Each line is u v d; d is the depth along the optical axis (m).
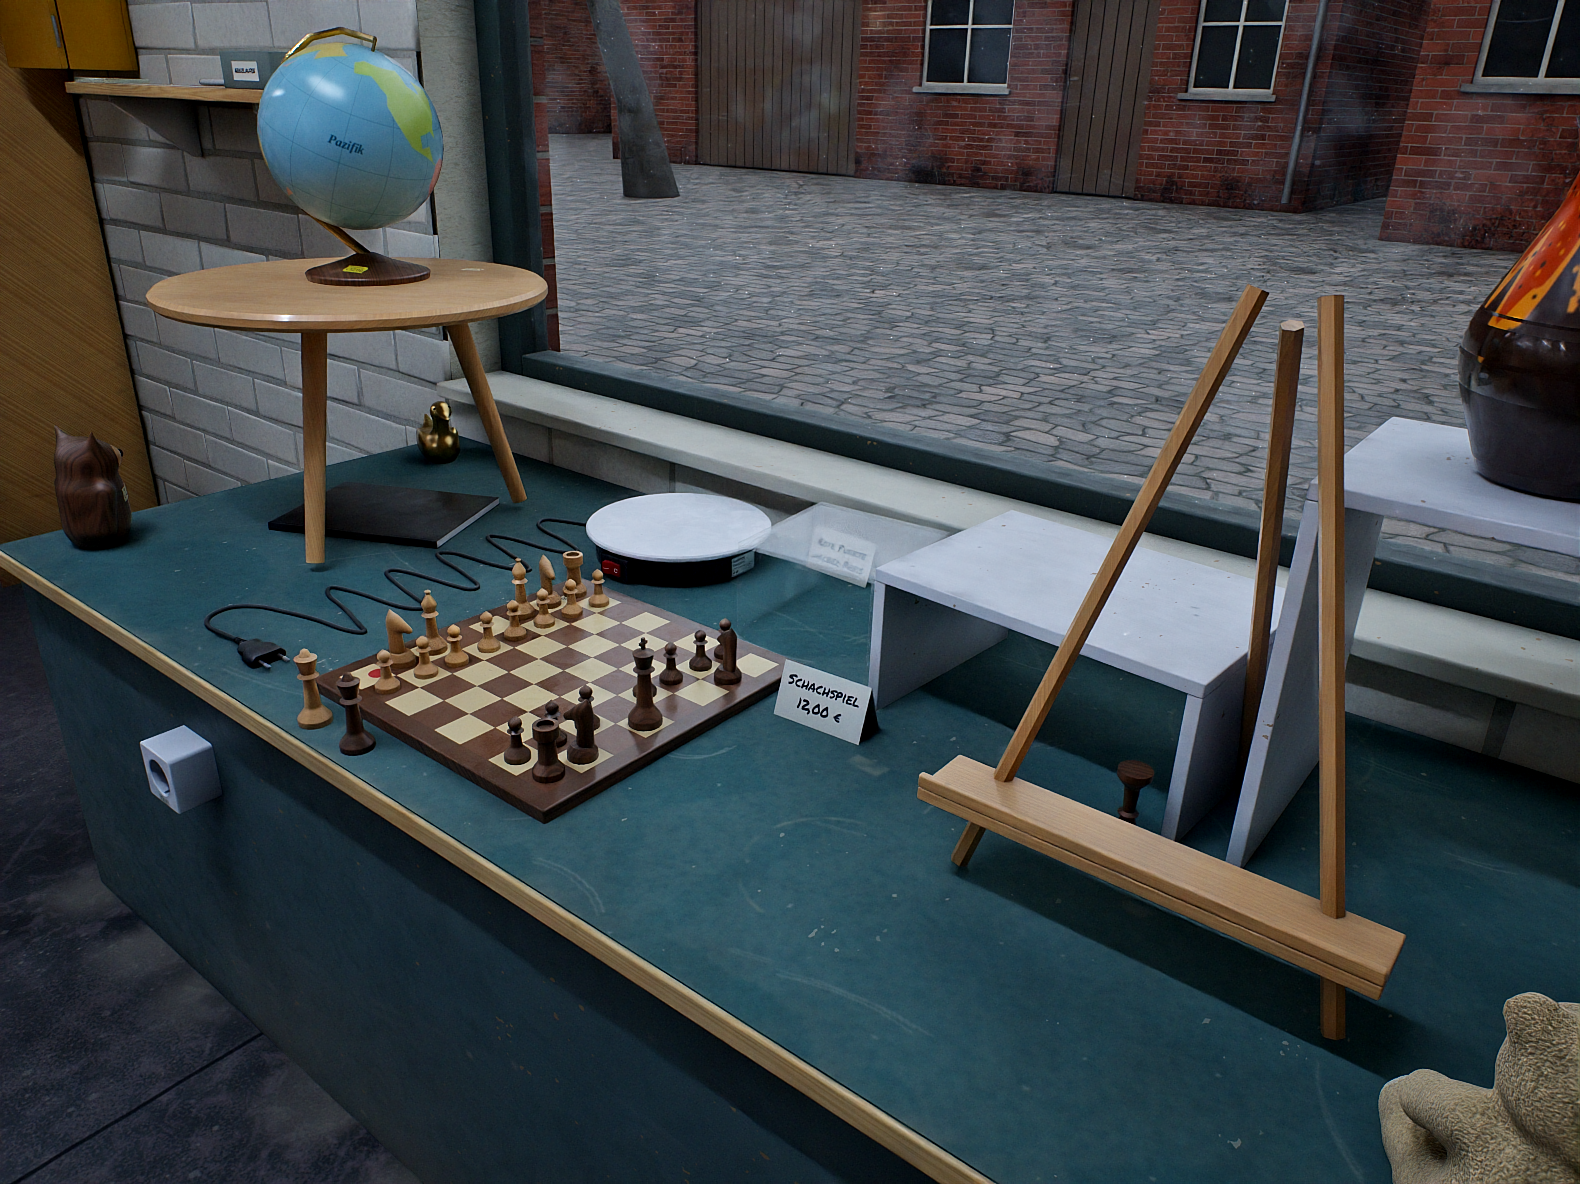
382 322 1.160
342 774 0.930
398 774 0.926
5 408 2.352
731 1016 0.696
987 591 0.951
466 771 0.918
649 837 0.857
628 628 1.157
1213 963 0.747
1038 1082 0.653
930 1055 0.669
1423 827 0.894
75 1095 1.236
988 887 0.813
